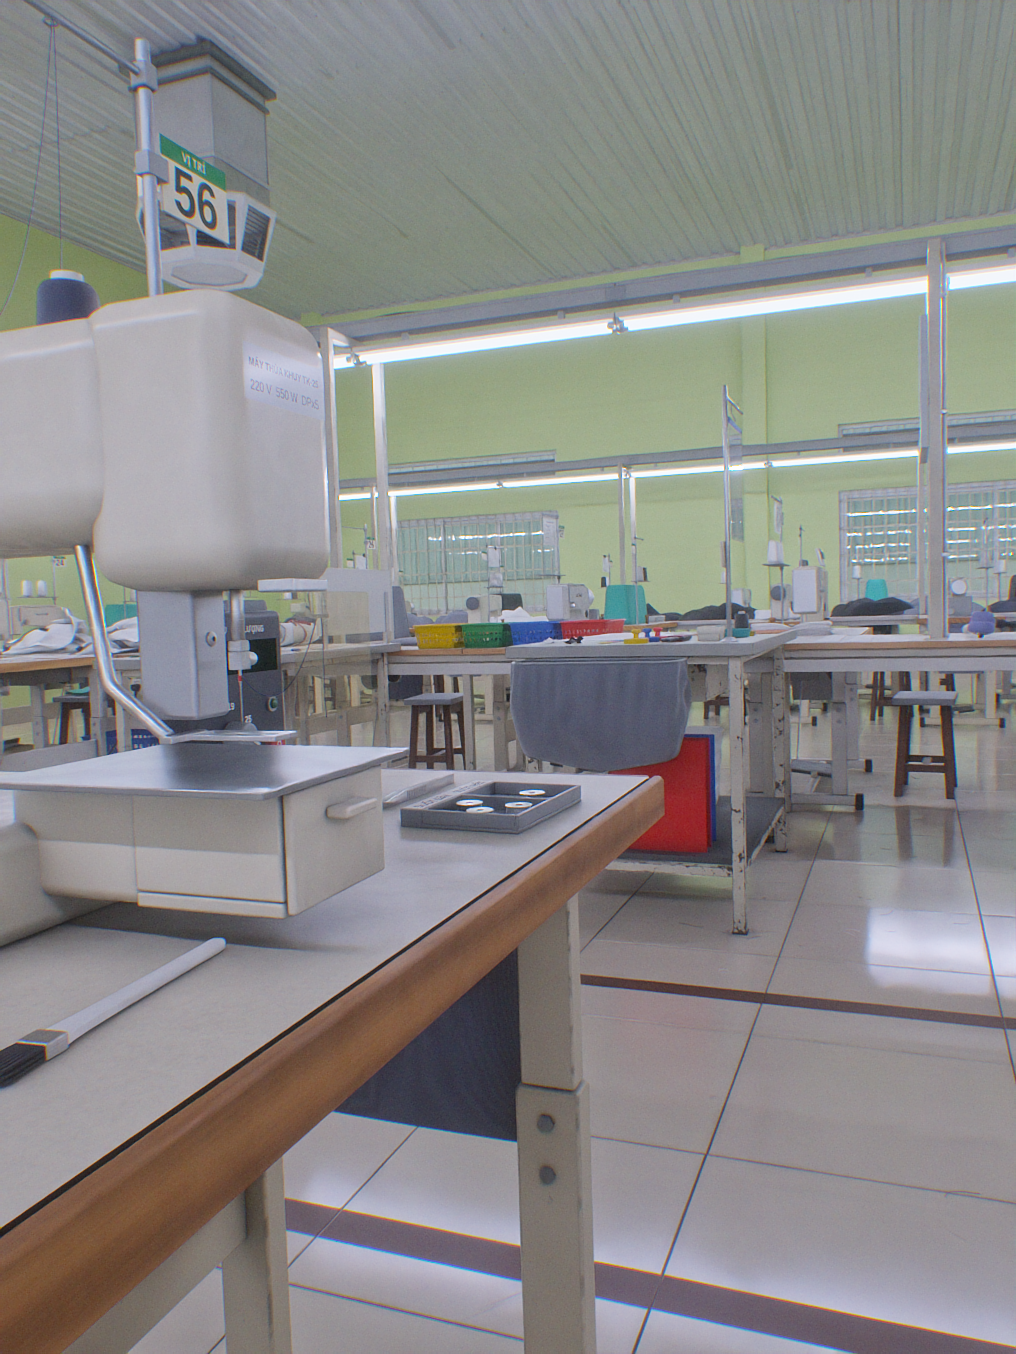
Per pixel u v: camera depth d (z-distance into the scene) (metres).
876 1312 1.315
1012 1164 1.645
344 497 10.147
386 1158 1.723
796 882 3.318
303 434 0.522
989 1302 1.327
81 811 0.515
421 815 0.765
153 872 0.501
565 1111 0.957
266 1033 0.399
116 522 0.488
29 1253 0.270
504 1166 1.687
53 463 0.492
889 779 5.127
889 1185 1.597
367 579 4.064
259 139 7.597
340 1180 1.661
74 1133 0.326
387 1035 0.454
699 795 2.919
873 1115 1.814
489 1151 1.735
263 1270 1.094
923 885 3.238
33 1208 0.355
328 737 7.604
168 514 0.477
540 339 4.384
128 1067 0.372
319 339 4.680
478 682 12.778
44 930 0.541
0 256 9.703
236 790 0.453
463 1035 1.062
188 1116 0.335
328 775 0.495
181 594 0.521
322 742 7.317
